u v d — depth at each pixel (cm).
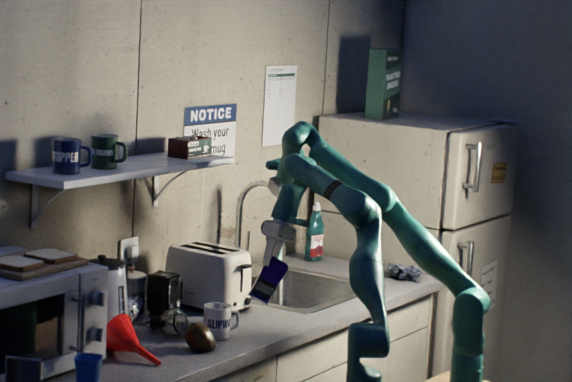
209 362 336.2
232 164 439.8
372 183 369.4
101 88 375.4
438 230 457.1
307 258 469.2
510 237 518.1
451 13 521.8
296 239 483.8
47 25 352.4
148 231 404.3
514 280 519.2
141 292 381.3
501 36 510.9
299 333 370.2
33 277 307.1
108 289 346.9
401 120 478.9
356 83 507.0
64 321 313.5
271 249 368.1
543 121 505.0
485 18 513.8
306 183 362.4
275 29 451.3
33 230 358.9
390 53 476.2
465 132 452.1
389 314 428.4
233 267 382.4
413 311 444.3
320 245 470.6
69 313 314.7
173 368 329.2
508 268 520.1
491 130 469.9
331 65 488.2
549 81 501.8
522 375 521.7
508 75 511.0
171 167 372.9
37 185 356.8
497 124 490.1
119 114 384.1
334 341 397.6
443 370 462.2
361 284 328.5
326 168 374.9
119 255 392.8
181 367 330.4
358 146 470.9
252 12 437.5
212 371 333.8
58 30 356.4
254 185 428.2
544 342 514.9
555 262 508.6
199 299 385.7
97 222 382.3
